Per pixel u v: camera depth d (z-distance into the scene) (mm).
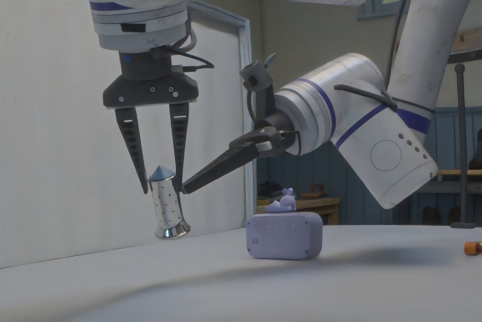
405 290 549
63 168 1103
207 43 1448
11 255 1024
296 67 2684
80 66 1099
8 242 1016
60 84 1068
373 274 659
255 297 564
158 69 509
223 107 1541
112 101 545
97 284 728
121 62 515
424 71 724
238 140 690
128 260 996
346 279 636
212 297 580
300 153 662
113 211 1233
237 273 742
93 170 1165
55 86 1058
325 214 2762
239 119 1621
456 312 444
